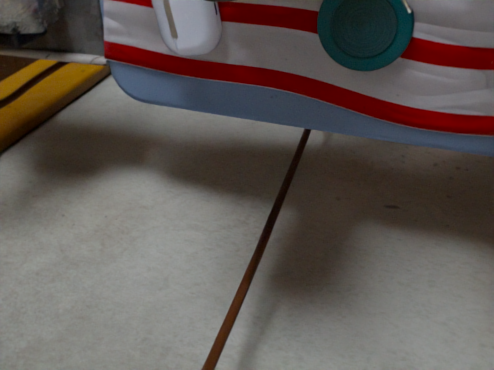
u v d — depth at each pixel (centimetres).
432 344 39.1
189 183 55.3
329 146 60.7
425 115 39.5
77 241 48.3
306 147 60.6
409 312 41.4
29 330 40.6
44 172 57.2
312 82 41.1
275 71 41.6
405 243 47.6
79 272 45.2
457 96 38.2
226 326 34.1
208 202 52.6
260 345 39.0
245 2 39.9
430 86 38.5
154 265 45.7
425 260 45.9
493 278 44.2
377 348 38.8
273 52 41.0
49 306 42.4
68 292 43.5
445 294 42.8
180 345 39.1
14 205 52.7
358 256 46.3
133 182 55.5
